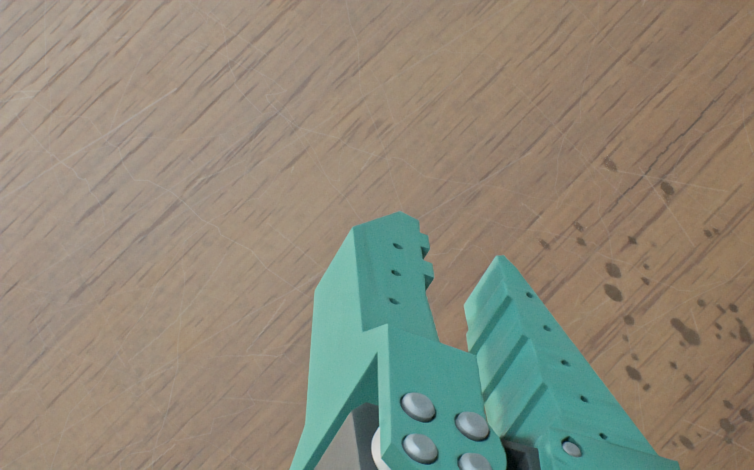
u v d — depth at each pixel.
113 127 0.587
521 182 0.585
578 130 0.587
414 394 0.346
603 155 0.586
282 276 0.580
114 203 0.583
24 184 0.584
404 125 0.587
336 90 0.589
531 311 0.407
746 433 0.574
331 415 0.371
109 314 0.579
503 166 0.585
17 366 0.576
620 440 0.383
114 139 0.586
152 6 0.592
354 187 0.584
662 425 0.574
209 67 0.590
